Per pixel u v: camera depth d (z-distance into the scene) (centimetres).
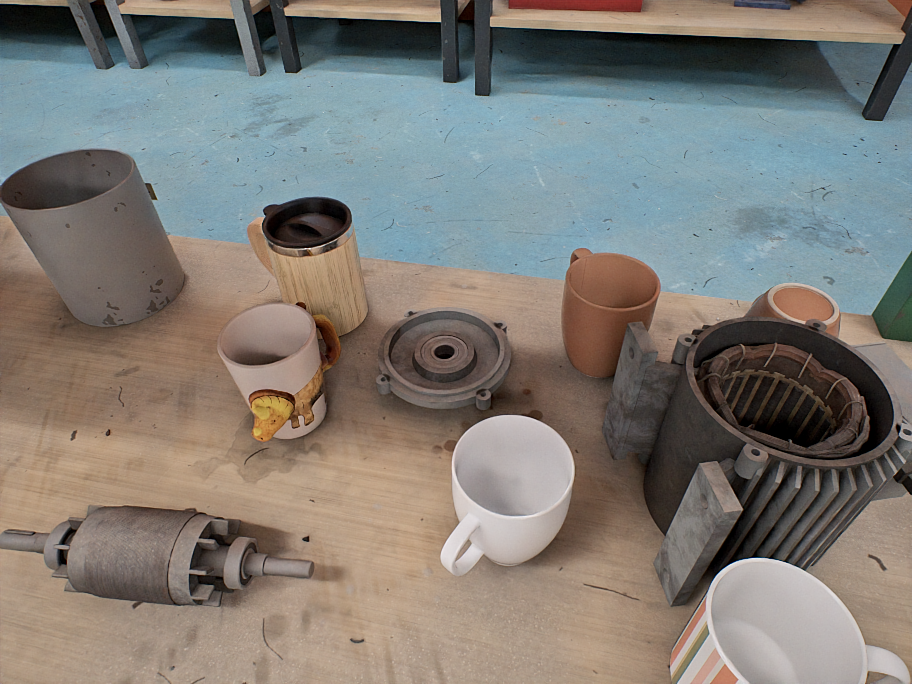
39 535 43.6
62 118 160.2
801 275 104.1
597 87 166.7
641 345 42.2
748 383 44.3
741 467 35.2
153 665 40.6
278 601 43.5
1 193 58.0
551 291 68.4
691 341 41.4
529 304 66.8
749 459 34.4
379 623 42.2
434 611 42.7
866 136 141.5
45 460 53.1
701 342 41.6
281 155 141.6
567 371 59.3
